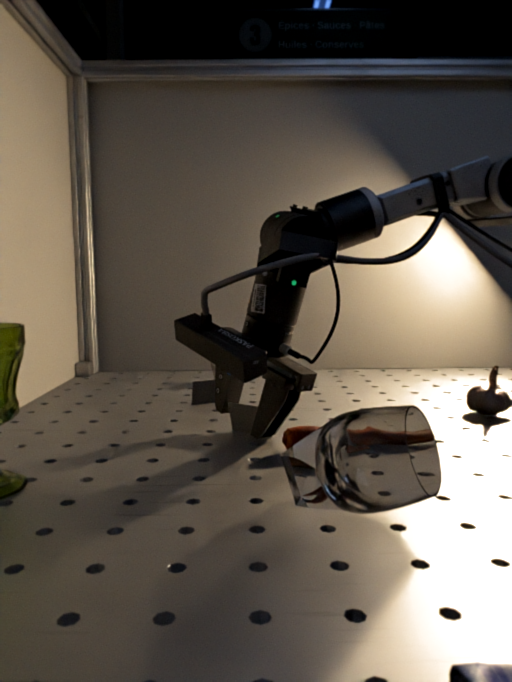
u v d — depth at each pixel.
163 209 1.036
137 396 0.839
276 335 0.570
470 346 1.075
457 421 0.677
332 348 1.073
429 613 0.289
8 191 0.737
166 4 3.545
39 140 0.848
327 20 2.946
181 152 1.024
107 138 1.019
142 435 0.628
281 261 0.518
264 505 0.431
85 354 1.044
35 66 0.832
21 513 0.418
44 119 0.869
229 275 1.053
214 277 1.053
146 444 0.594
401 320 1.067
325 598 0.304
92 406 0.775
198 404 0.783
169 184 1.031
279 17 2.944
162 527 0.394
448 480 0.480
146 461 0.538
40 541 0.373
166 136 1.020
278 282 0.554
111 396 0.841
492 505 0.426
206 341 0.540
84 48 1.459
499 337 1.073
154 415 0.721
